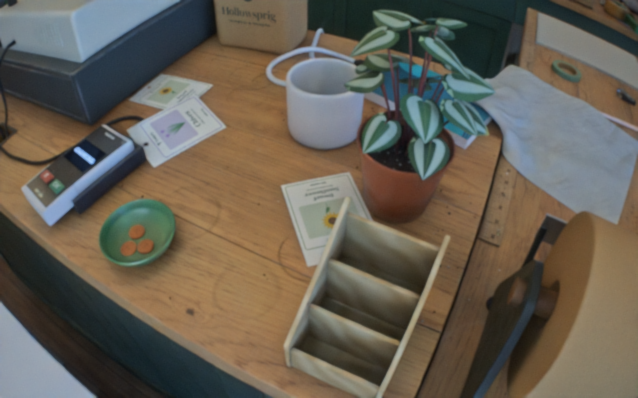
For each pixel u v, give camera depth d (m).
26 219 0.474
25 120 0.624
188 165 0.533
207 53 0.731
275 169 0.527
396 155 0.425
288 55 0.701
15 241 0.859
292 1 0.653
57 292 0.972
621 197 0.527
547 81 0.736
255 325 0.393
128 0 0.562
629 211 0.513
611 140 0.621
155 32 0.631
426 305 0.405
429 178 0.403
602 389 0.208
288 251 0.448
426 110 0.345
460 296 0.434
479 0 1.369
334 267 0.345
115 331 0.823
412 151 0.349
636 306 0.202
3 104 0.670
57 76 0.544
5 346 0.419
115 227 0.453
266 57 0.712
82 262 0.434
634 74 0.809
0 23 0.581
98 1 0.510
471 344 0.397
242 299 0.411
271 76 0.654
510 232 0.489
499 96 0.643
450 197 0.498
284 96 0.631
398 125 0.367
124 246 0.442
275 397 0.378
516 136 0.575
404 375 0.359
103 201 0.494
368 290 0.345
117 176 0.504
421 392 0.367
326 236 0.459
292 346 0.343
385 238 0.342
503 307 0.343
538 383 0.231
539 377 0.233
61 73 0.530
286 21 0.662
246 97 0.630
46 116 0.626
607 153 0.595
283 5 0.640
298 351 0.339
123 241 0.448
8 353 0.413
